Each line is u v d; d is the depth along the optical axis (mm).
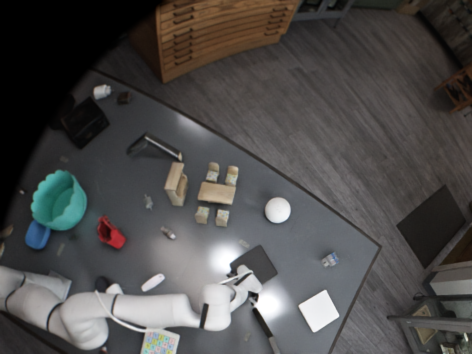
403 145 2125
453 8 1591
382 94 1873
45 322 197
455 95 2279
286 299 910
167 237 592
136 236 528
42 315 189
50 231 289
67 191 297
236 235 757
